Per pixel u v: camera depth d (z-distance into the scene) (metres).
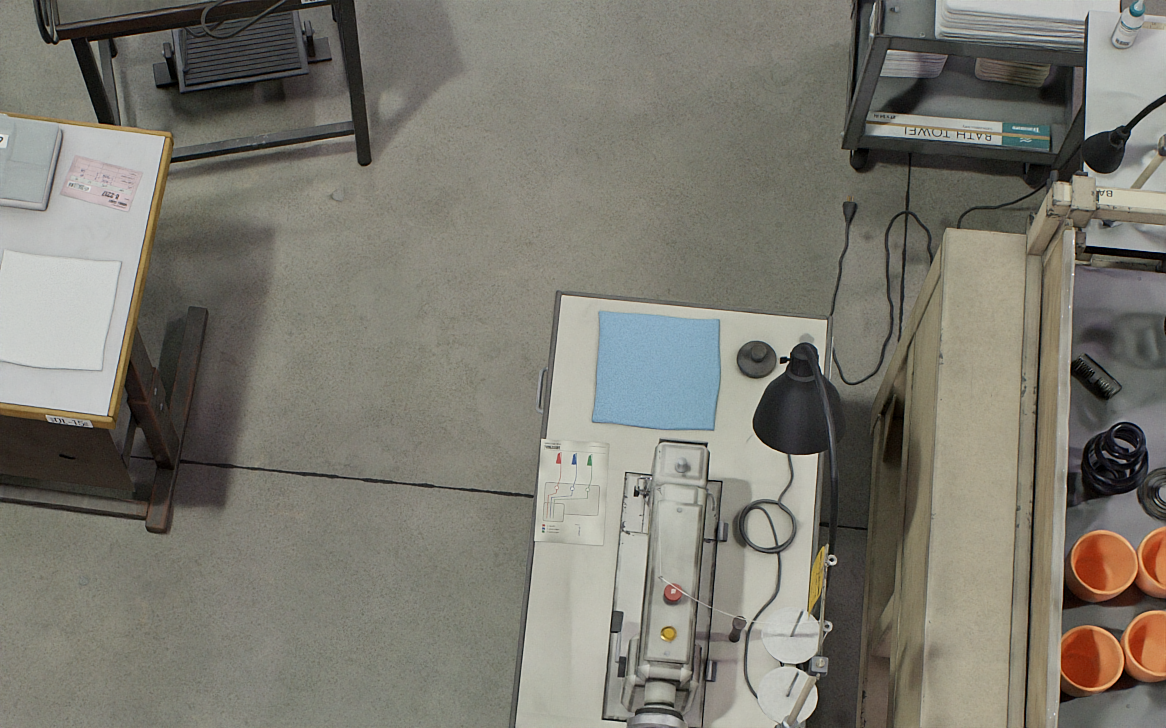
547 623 3.998
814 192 5.089
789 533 4.044
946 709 3.807
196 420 4.936
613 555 4.034
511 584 4.820
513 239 5.060
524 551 4.842
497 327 4.997
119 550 4.849
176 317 5.009
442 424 4.929
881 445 4.714
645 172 5.107
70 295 4.187
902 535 4.224
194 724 4.734
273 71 5.033
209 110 5.161
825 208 5.077
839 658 4.766
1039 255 4.044
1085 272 4.137
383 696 4.749
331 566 4.835
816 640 3.661
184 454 4.913
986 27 4.491
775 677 3.643
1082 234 4.010
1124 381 4.072
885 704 4.549
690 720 3.940
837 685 4.749
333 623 4.797
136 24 4.386
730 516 4.055
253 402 4.948
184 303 5.019
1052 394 3.846
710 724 3.941
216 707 4.744
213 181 5.108
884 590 4.620
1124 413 4.054
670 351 4.145
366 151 5.054
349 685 4.756
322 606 4.808
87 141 4.287
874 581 4.626
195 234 5.069
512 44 5.206
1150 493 4.009
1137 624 3.870
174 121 5.154
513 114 5.153
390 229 5.069
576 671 3.971
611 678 3.964
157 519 4.816
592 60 5.193
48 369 4.148
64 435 4.410
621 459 4.088
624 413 4.110
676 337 4.153
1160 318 4.108
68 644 4.787
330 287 5.028
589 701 3.955
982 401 3.971
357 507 4.874
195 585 4.824
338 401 4.947
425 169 5.113
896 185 5.093
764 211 5.076
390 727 4.729
